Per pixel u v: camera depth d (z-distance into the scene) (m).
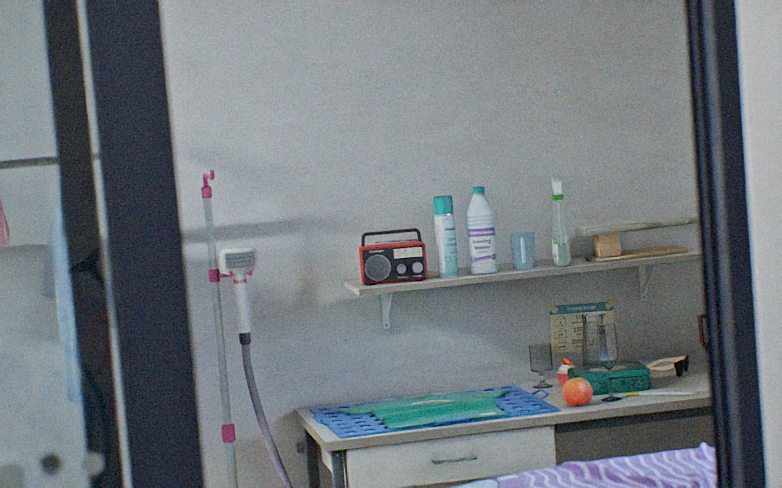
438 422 5.720
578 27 6.274
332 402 6.224
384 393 6.254
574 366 6.214
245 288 5.927
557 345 6.346
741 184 3.200
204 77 6.062
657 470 4.717
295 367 6.192
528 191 6.288
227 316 6.137
